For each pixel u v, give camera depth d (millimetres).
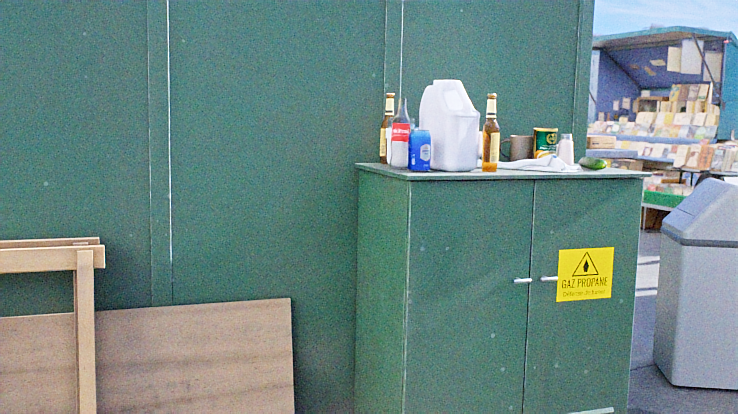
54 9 2068
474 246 2135
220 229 2310
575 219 2244
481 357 2192
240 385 2332
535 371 2266
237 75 2267
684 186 6883
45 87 2086
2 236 2098
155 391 2243
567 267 2256
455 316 2143
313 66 2345
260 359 2358
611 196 2279
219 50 2238
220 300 2340
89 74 2122
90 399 1945
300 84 2338
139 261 2238
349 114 2408
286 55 2311
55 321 2157
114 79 2146
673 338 3037
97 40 2117
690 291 2974
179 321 2277
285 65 2314
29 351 2129
